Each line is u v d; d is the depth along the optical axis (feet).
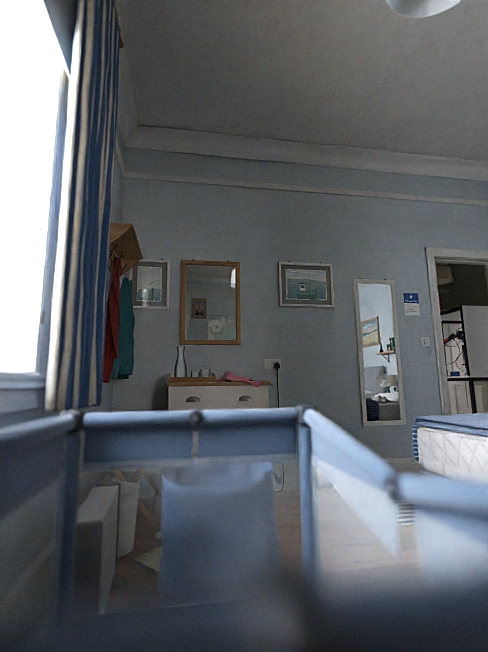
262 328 10.198
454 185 12.150
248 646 0.347
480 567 0.468
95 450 3.331
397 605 0.391
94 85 4.839
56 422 2.758
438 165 11.982
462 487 1.560
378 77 8.692
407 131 10.566
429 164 11.924
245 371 9.913
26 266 4.422
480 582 0.427
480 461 5.171
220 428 3.551
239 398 8.354
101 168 5.275
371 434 10.213
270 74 8.567
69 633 0.349
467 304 20.374
